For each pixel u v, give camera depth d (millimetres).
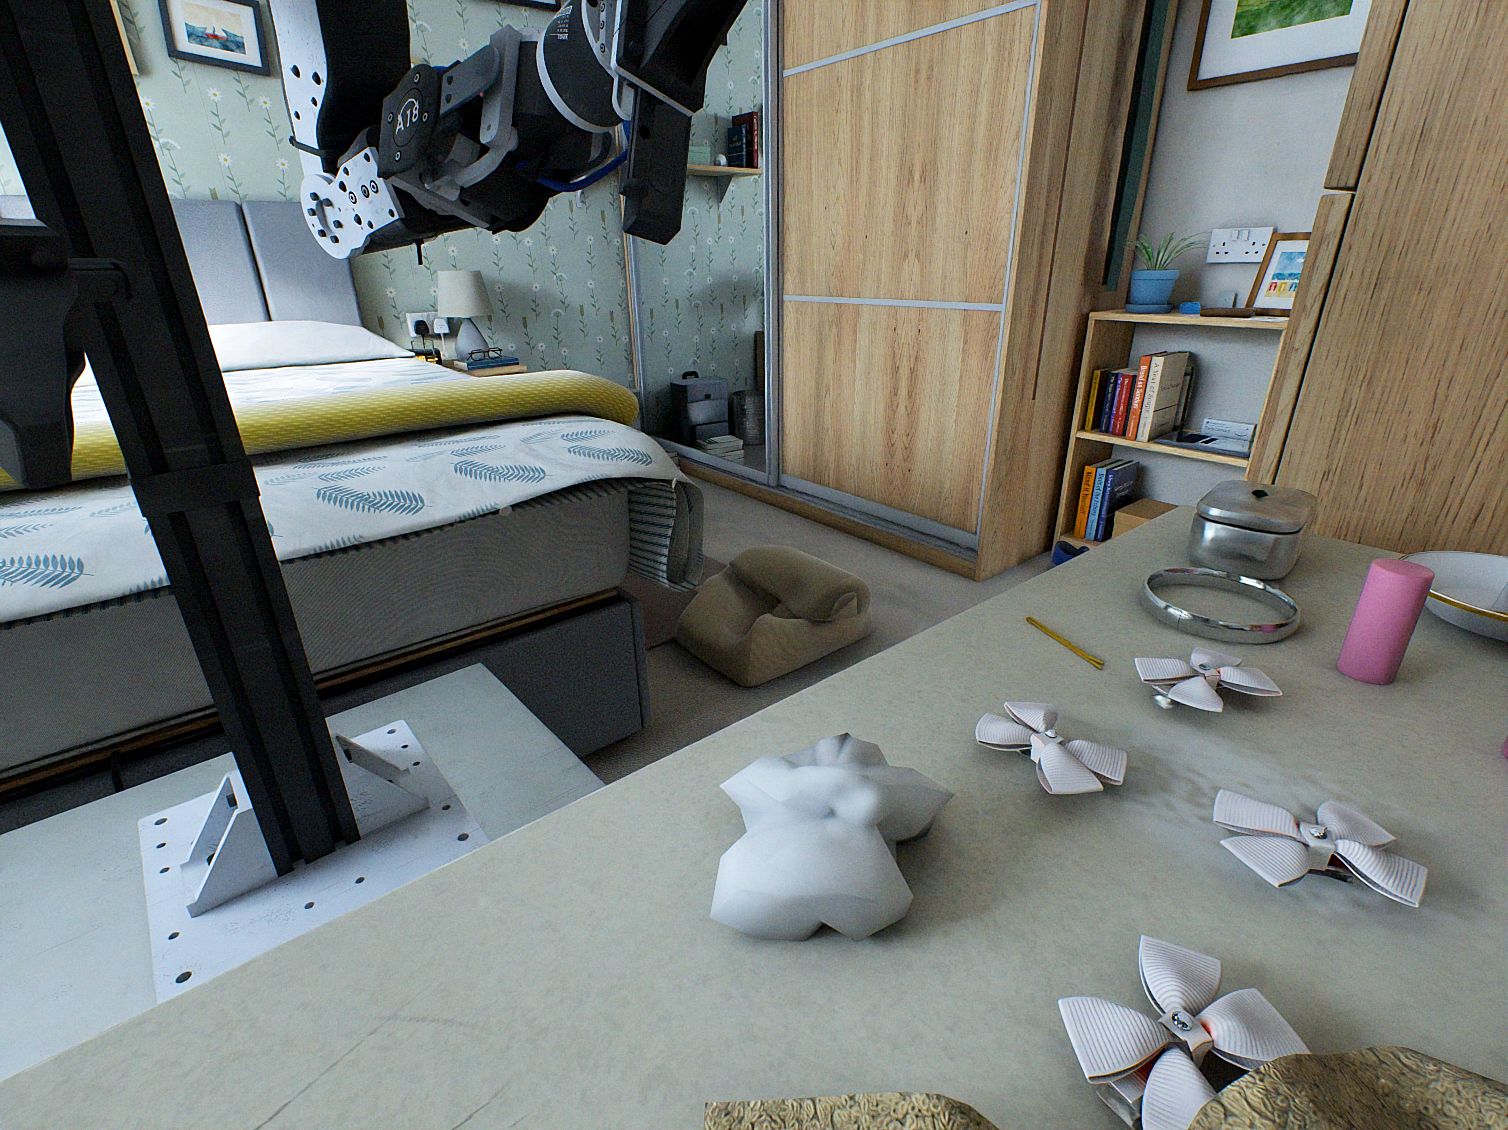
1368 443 507
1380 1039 163
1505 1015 167
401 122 450
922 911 197
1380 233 474
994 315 1983
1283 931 189
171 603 898
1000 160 1858
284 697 527
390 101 462
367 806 593
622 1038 166
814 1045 164
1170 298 2141
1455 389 465
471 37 2650
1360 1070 144
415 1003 175
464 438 1215
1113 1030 153
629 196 351
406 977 181
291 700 540
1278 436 549
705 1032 167
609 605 1349
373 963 185
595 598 1339
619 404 1432
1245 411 2045
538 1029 168
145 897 559
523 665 1239
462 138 456
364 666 1121
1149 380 1989
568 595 1272
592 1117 151
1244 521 380
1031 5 1704
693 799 239
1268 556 378
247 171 2369
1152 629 340
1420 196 455
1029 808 232
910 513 2405
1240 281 1995
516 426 1280
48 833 624
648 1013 171
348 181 502
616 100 355
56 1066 162
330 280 2529
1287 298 1814
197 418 448
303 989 179
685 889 205
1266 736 264
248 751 522
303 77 486
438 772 675
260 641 506
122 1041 167
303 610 1002
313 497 945
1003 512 2144
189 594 471
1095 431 2170
